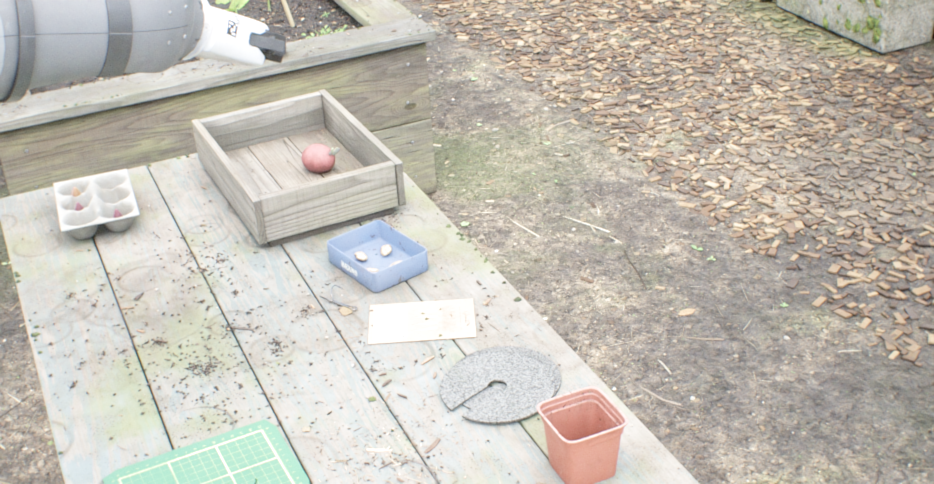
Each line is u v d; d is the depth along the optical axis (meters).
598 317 2.809
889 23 4.011
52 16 1.001
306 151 1.730
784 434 2.413
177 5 1.106
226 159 1.670
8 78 0.994
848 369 2.587
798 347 2.660
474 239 3.162
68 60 1.027
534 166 3.501
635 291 2.897
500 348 1.370
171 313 1.481
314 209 1.603
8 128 2.820
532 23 4.539
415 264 1.511
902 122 3.614
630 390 2.570
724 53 4.182
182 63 3.234
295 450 1.244
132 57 1.077
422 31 3.153
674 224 3.167
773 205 3.222
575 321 2.798
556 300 2.889
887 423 2.423
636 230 3.158
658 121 3.726
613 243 3.106
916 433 2.395
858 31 4.135
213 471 1.215
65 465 1.242
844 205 3.203
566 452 1.140
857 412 2.460
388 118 3.240
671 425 2.460
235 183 1.626
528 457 1.210
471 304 1.455
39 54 1.003
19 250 1.641
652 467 1.186
